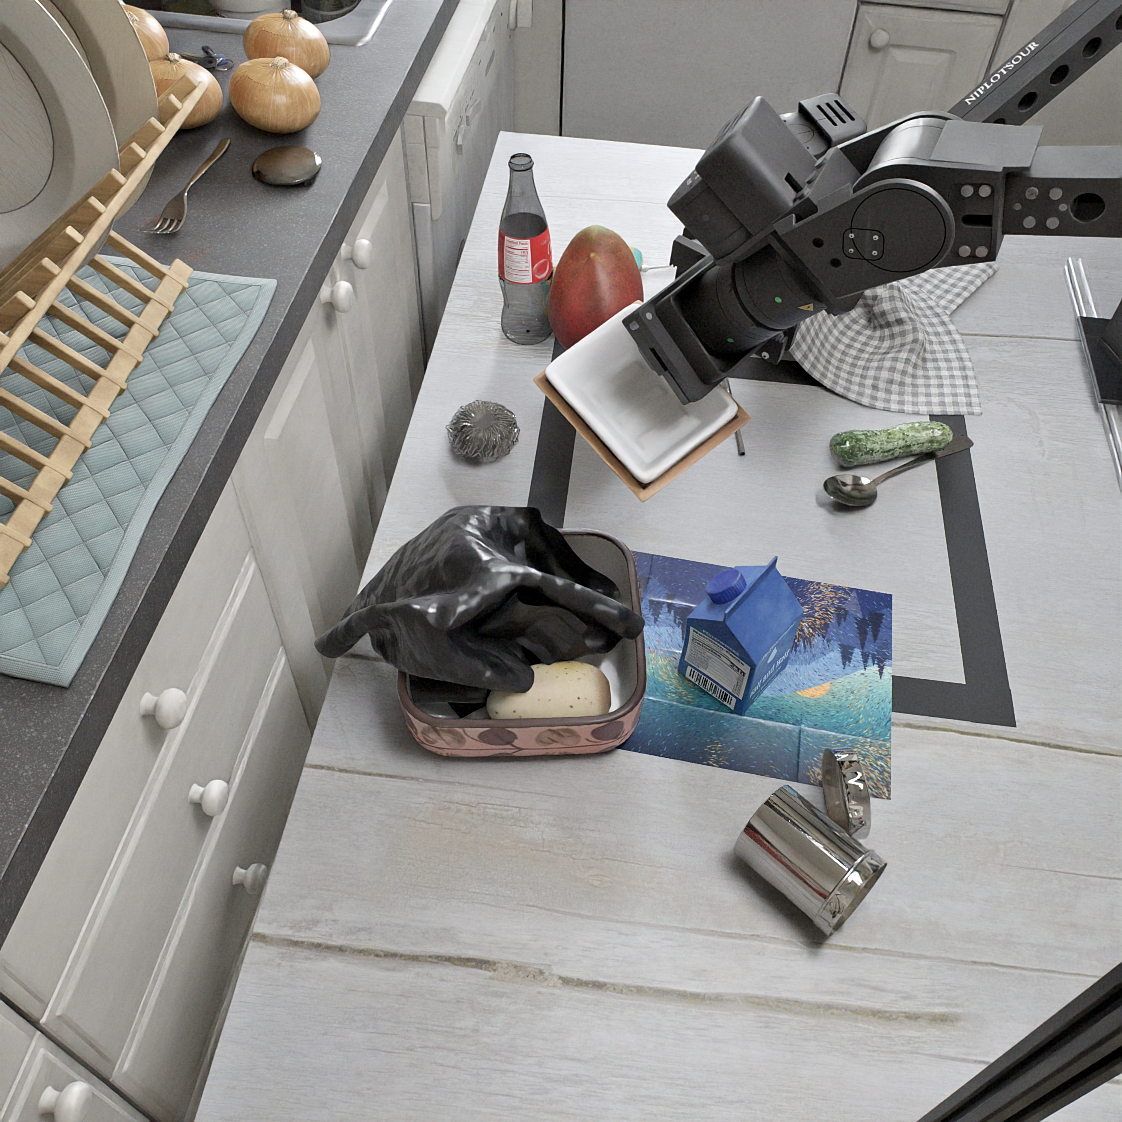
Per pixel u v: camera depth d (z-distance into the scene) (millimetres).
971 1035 758
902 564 1021
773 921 805
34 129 773
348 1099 723
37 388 906
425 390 1154
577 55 1990
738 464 1097
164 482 841
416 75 1294
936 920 808
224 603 983
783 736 902
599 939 793
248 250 1037
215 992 1105
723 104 2017
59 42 714
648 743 895
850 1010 766
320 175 1119
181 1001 1016
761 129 596
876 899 817
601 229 1108
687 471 1089
